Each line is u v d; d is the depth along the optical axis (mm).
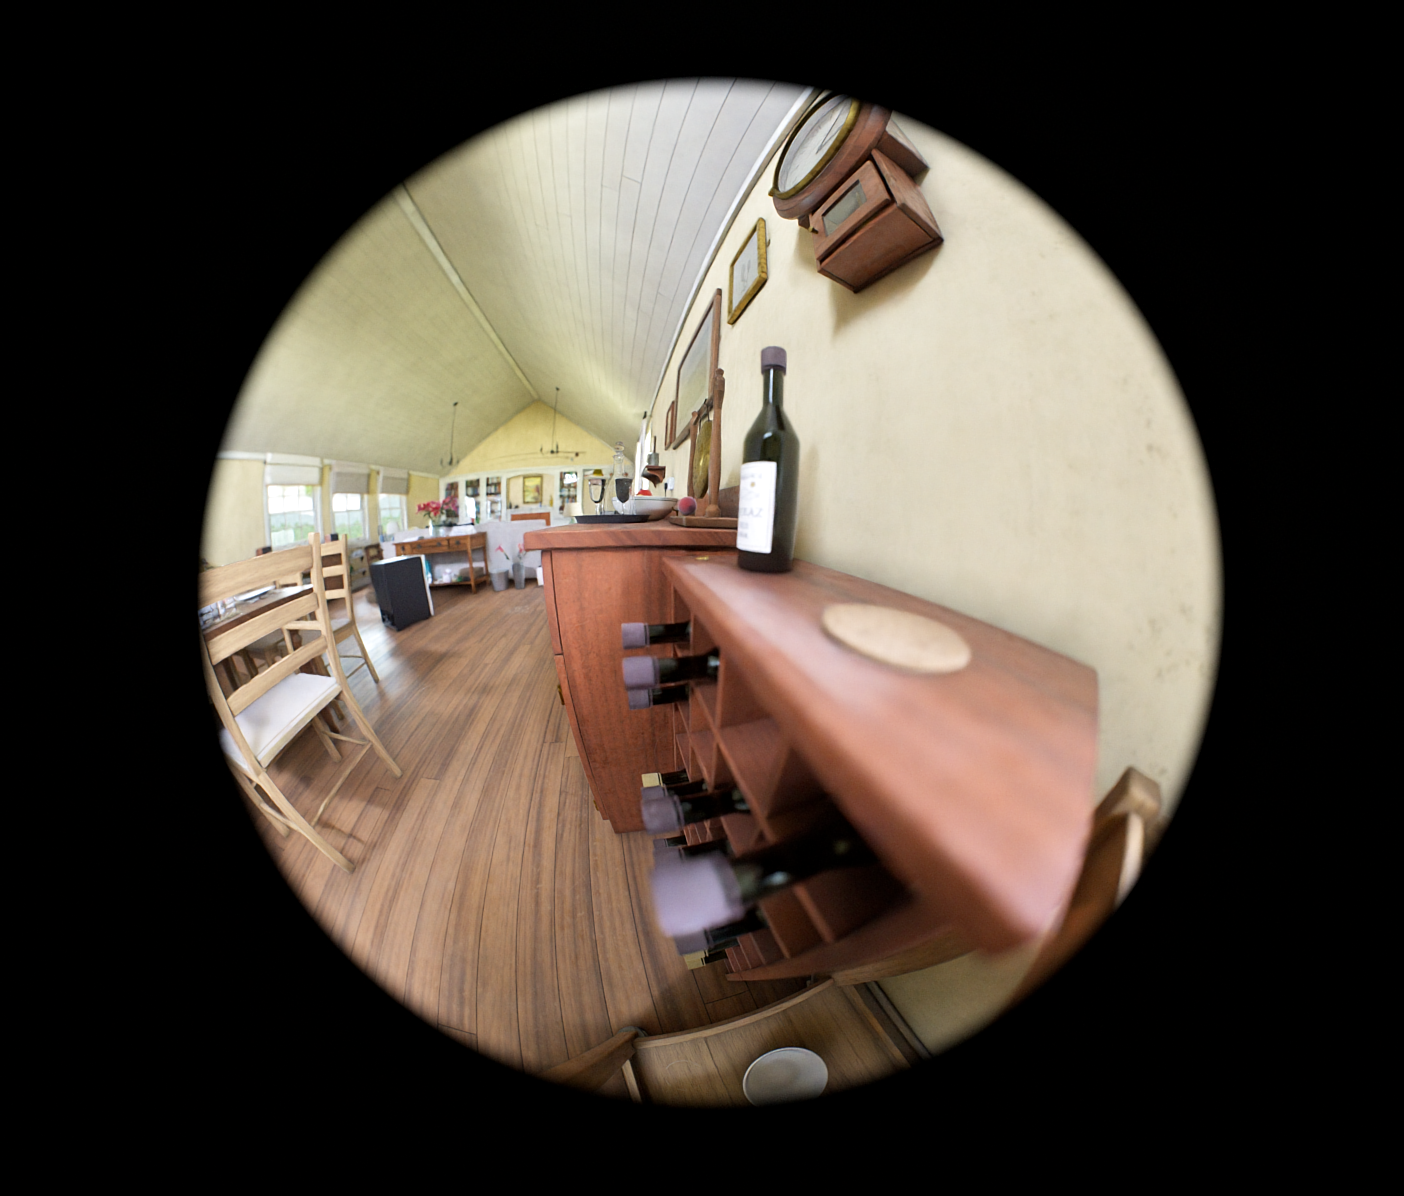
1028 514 143
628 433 4779
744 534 329
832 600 229
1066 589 114
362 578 2742
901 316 204
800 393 448
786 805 161
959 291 118
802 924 124
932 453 234
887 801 53
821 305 327
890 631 147
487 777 715
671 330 1539
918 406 234
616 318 1610
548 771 832
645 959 287
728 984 235
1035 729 56
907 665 111
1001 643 136
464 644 1640
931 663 107
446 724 887
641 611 489
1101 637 80
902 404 255
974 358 146
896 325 217
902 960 97
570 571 431
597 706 512
